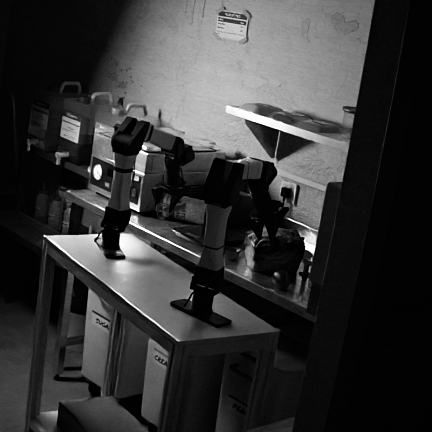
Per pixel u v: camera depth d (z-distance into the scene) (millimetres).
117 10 4677
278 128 3601
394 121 1177
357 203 1359
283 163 3925
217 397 3699
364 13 3570
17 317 4862
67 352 4549
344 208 1377
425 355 1376
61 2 5030
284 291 3193
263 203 3068
